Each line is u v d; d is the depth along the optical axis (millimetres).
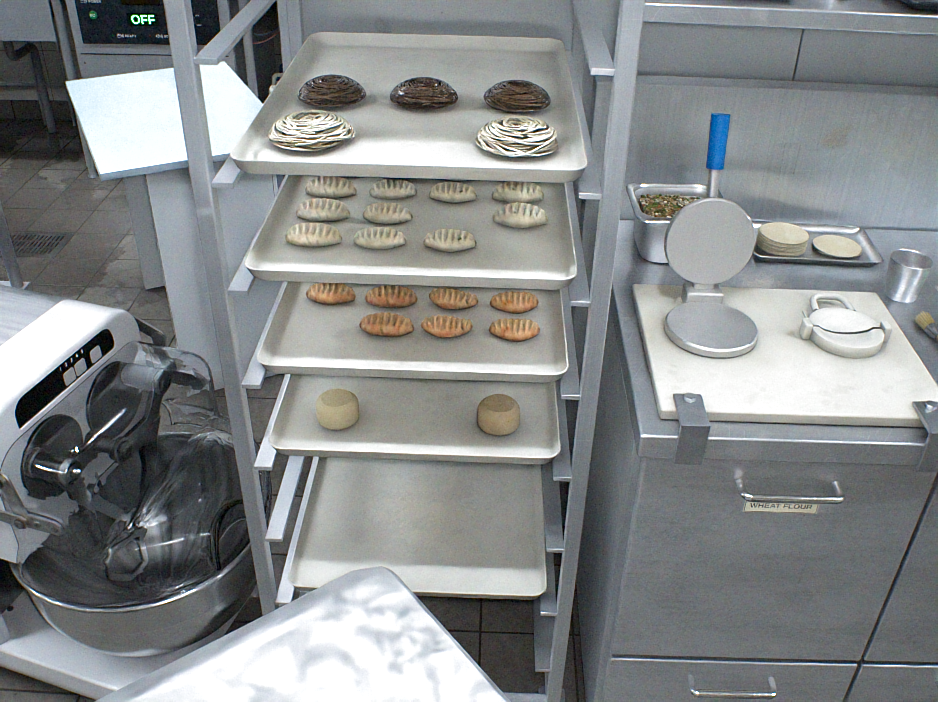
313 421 1474
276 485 2380
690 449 1238
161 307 3101
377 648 793
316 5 1649
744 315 1434
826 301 1508
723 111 1675
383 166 1127
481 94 1413
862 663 1527
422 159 1189
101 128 2445
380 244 1294
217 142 2372
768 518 1337
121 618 1553
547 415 1499
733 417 1259
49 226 3595
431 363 1346
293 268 1258
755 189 1759
